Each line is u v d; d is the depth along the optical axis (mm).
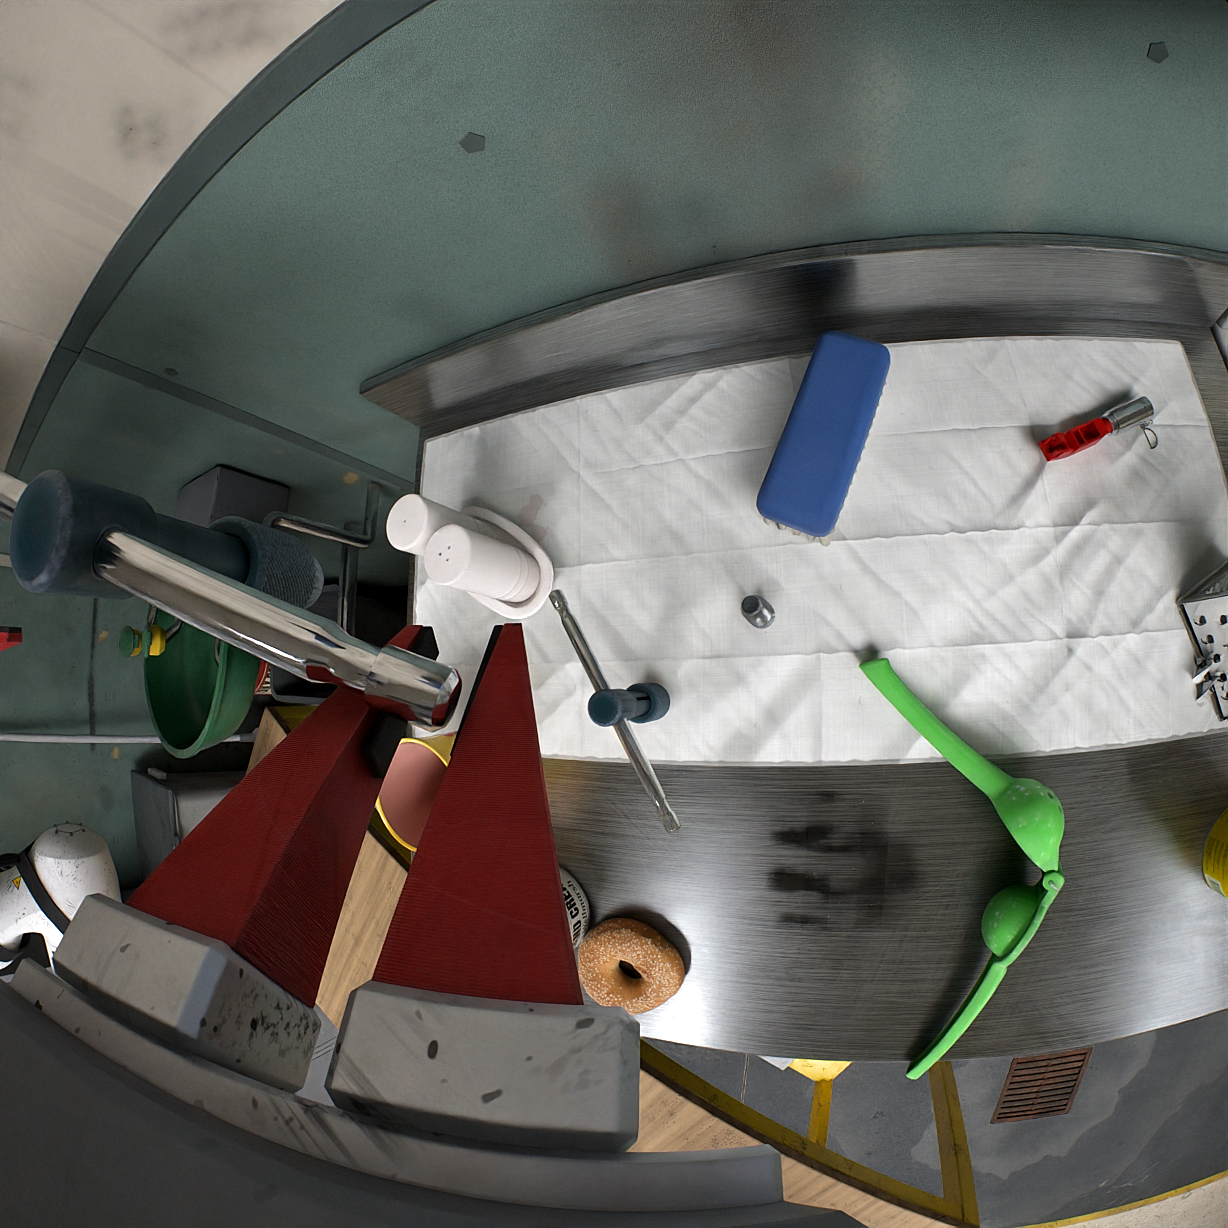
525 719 72
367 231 275
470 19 139
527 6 135
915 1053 279
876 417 348
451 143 216
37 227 165
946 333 328
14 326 239
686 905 371
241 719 596
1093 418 274
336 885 60
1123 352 260
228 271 280
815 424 317
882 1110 908
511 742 68
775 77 170
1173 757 230
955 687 311
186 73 122
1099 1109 620
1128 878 233
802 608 361
